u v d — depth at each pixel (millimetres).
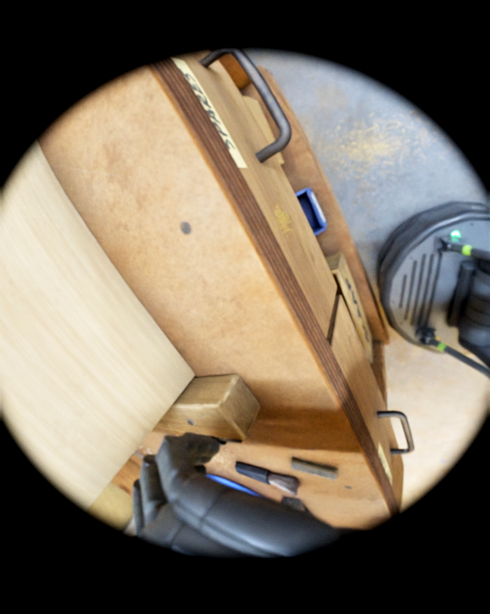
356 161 761
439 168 663
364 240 890
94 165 147
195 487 82
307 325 168
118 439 158
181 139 117
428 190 714
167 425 238
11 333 124
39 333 138
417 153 670
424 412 1194
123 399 170
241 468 299
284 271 161
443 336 709
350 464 213
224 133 168
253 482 342
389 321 768
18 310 131
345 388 201
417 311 707
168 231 152
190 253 155
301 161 651
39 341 137
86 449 139
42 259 149
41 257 149
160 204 144
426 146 646
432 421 1203
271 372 185
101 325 172
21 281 135
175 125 114
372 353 820
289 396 192
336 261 676
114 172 144
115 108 119
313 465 238
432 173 682
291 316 151
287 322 153
